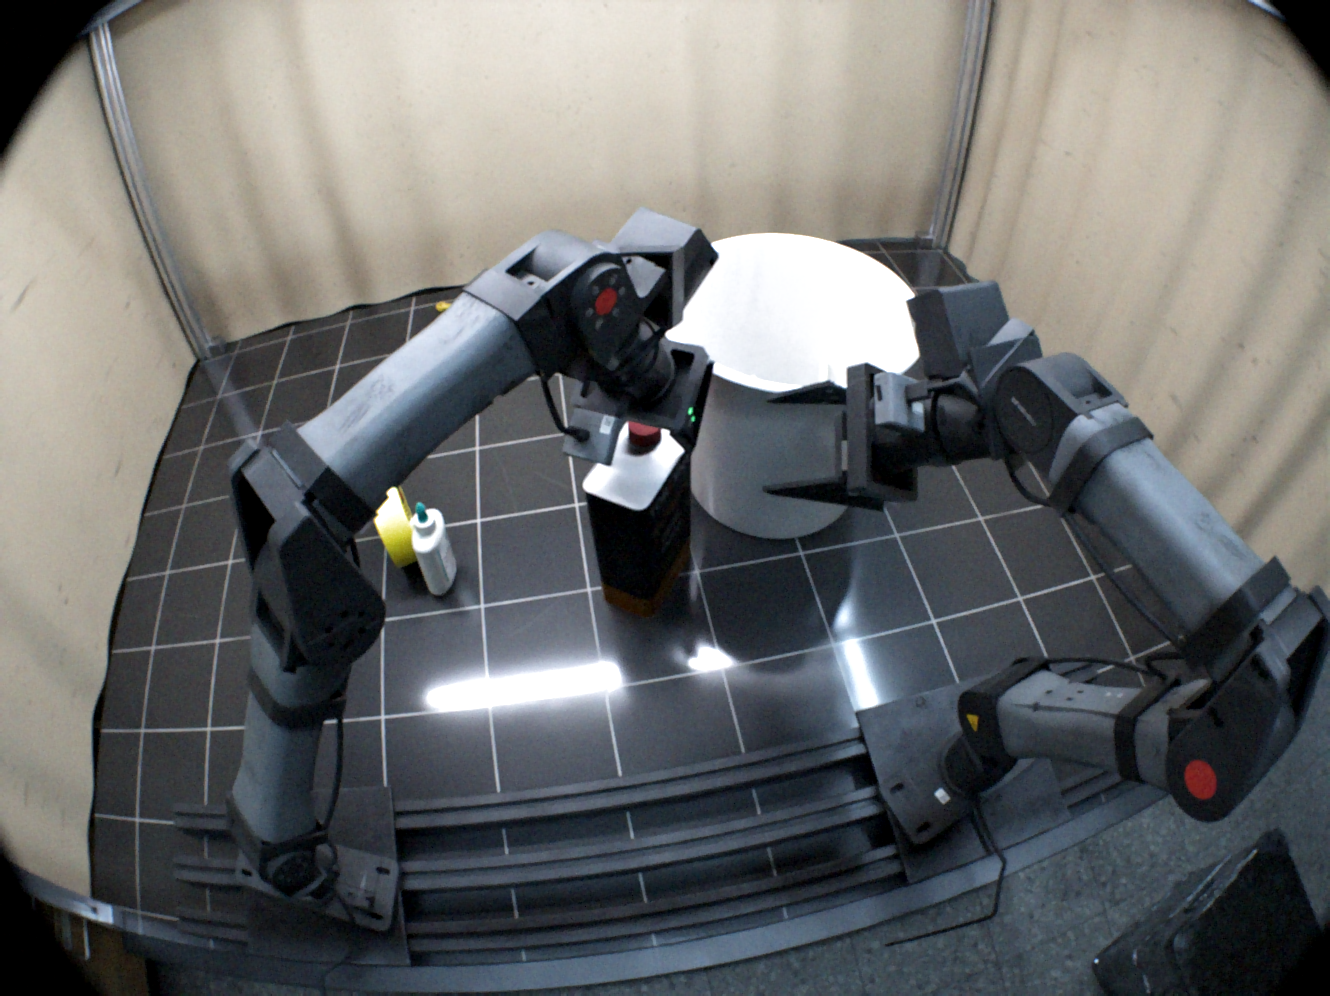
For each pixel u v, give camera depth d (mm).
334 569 351
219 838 582
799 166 1142
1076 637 753
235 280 1034
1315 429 520
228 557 819
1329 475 505
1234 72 469
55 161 560
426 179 1010
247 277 1040
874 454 537
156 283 933
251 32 699
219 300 1048
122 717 655
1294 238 485
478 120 959
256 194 923
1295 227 477
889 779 616
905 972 1165
